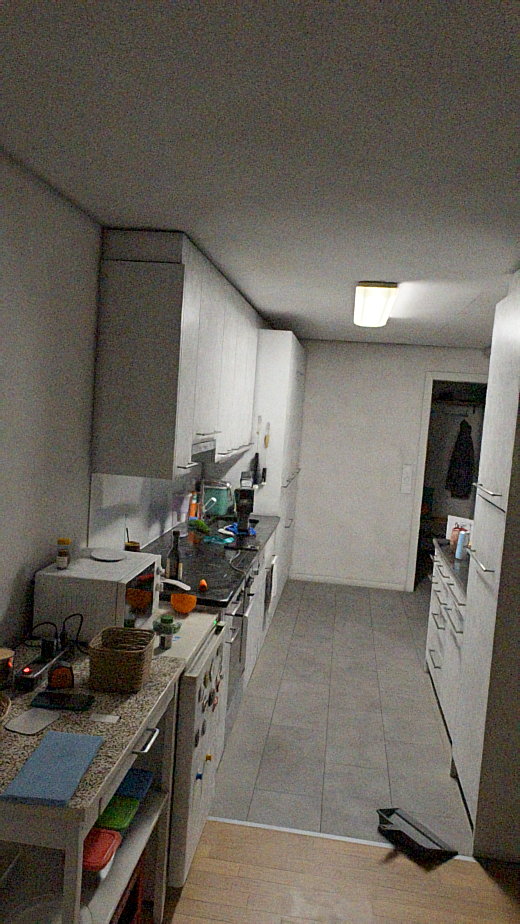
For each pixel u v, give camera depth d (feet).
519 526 8.118
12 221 6.388
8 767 4.733
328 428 20.822
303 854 8.314
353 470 20.823
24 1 3.746
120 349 8.643
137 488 10.844
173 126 5.277
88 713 5.593
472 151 5.360
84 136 5.621
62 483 7.991
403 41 3.861
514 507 8.108
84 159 6.173
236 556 11.127
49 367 7.401
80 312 8.109
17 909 5.192
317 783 9.883
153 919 7.040
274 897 7.567
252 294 13.063
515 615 8.210
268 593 14.766
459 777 9.642
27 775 4.582
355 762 10.545
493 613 8.369
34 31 4.046
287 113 4.897
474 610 9.496
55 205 7.242
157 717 6.172
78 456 8.402
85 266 8.149
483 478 9.608
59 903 5.286
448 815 9.344
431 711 12.551
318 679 13.635
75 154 6.061
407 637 16.586
